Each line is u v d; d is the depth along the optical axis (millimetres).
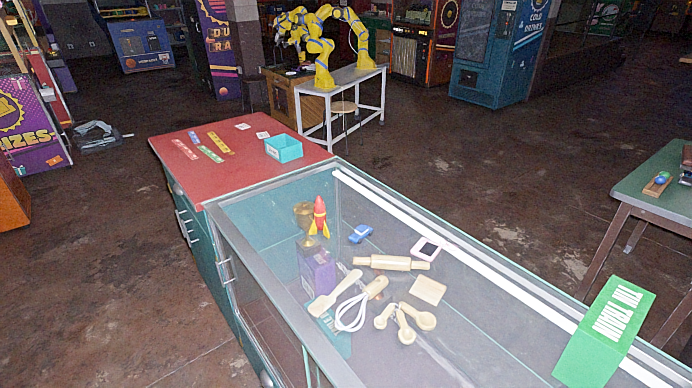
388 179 3140
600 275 2142
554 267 2203
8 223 2498
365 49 3643
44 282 2143
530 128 4089
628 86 5454
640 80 5729
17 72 2858
